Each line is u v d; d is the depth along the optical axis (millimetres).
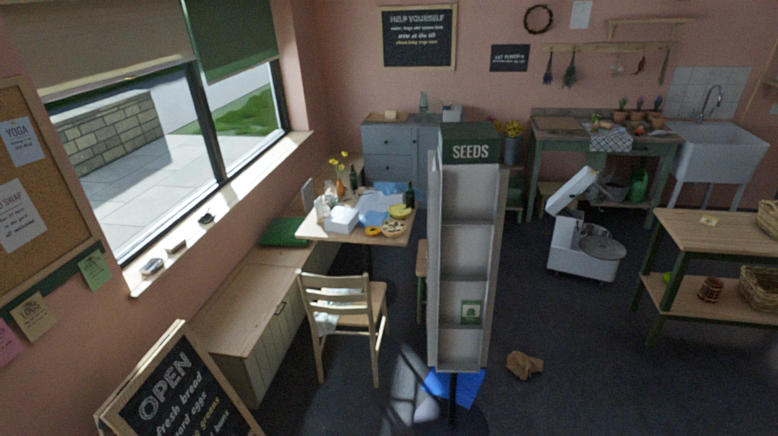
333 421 2198
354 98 4142
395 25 3706
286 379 2445
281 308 2458
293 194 3566
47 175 1451
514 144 3825
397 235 2405
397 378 2418
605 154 3418
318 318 2255
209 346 2113
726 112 3547
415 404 2265
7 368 1374
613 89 3636
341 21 3793
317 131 4038
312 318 2171
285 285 2518
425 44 3738
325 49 3951
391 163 3955
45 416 1512
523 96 3815
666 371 2382
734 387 2273
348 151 4457
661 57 3441
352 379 2425
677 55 3412
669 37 3359
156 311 2035
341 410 2252
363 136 3869
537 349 2561
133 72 1990
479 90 3865
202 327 2235
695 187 3929
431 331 1662
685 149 3257
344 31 3833
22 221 1376
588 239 3108
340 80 4076
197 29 2444
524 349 2565
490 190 1324
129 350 1882
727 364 2406
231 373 2140
